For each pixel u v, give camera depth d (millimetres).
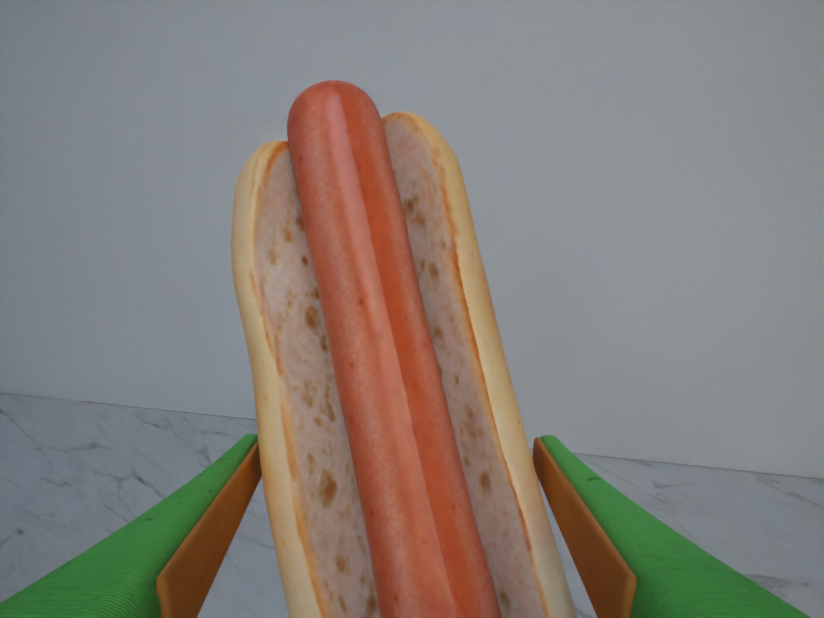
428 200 99
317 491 91
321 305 98
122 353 566
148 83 413
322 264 93
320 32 374
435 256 100
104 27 397
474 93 378
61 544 455
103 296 530
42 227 499
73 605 54
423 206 101
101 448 552
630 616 63
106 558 63
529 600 85
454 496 85
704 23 336
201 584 71
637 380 479
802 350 438
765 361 449
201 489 81
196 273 498
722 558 434
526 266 440
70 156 456
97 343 565
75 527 470
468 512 87
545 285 446
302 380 97
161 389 585
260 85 400
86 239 498
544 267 438
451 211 96
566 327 463
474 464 96
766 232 395
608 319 453
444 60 371
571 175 397
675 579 60
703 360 458
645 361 468
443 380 103
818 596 406
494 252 438
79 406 610
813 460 492
